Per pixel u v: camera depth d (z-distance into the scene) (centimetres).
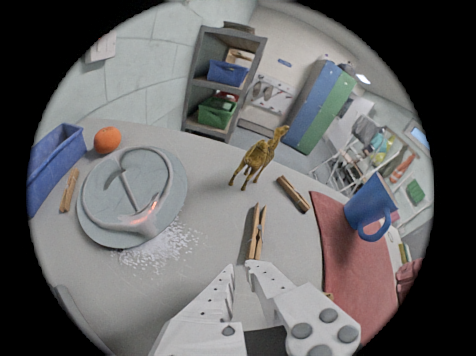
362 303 11.3
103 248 9.5
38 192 6.2
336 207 23.4
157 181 15.9
